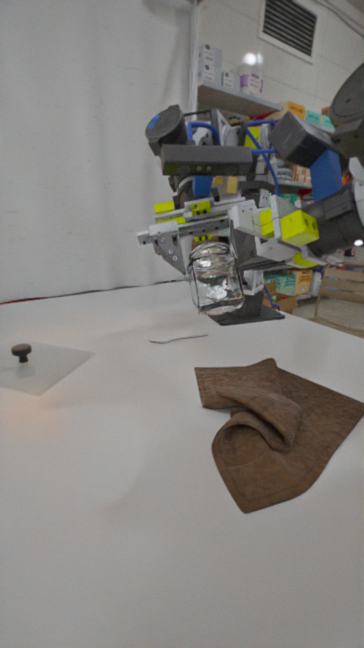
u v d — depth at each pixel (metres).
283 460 0.349
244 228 0.266
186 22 0.962
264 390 0.451
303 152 0.262
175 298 1.010
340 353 0.644
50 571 0.244
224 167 0.406
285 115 0.250
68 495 0.308
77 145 0.902
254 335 0.725
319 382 0.531
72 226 0.969
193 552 0.260
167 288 1.136
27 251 0.918
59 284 0.990
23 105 0.789
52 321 0.775
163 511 0.295
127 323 0.777
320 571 0.249
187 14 0.956
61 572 0.243
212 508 0.300
